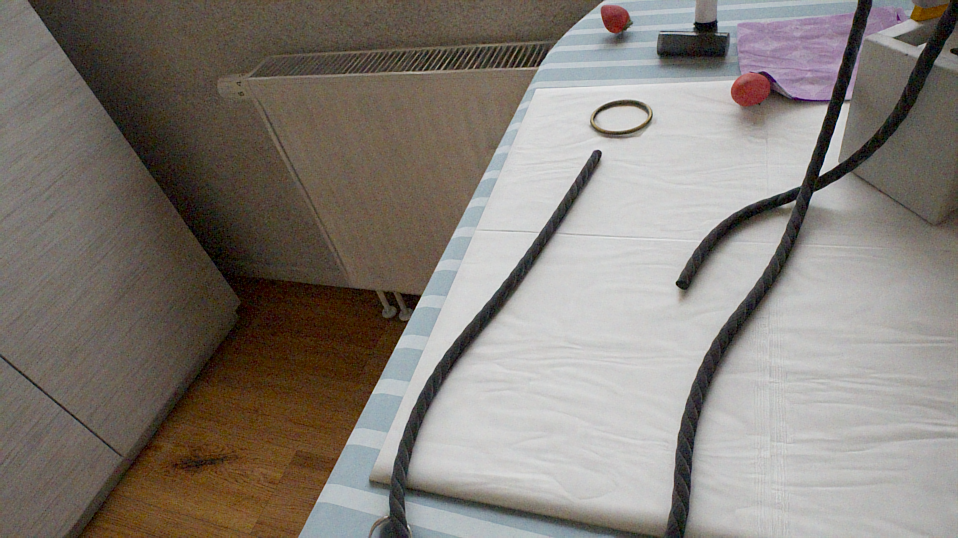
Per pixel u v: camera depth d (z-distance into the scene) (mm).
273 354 1604
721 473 257
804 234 340
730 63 479
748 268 332
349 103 1105
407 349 344
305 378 1523
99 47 1378
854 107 343
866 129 341
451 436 296
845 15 484
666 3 573
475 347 332
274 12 1164
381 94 1062
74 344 1247
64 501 1254
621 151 427
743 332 304
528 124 474
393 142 1138
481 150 1086
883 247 323
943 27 274
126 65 1391
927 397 262
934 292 298
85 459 1289
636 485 261
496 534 261
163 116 1475
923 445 249
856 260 321
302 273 1744
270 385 1531
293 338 1630
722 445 266
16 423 1157
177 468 1414
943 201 313
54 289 1201
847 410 265
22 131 1125
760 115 422
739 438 266
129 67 1393
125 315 1347
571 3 975
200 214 1721
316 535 278
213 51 1281
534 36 1034
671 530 239
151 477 1411
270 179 1517
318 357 1563
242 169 1523
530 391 305
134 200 1345
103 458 1326
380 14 1096
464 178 1141
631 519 252
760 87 410
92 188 1255
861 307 300
